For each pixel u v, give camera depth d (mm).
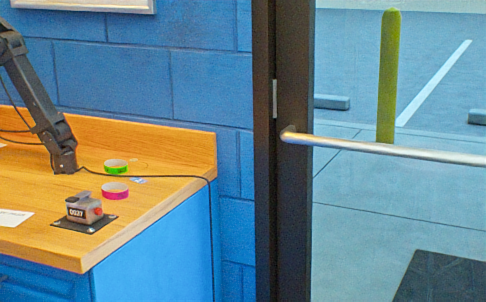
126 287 1412
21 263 1379
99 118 1868
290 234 1759
